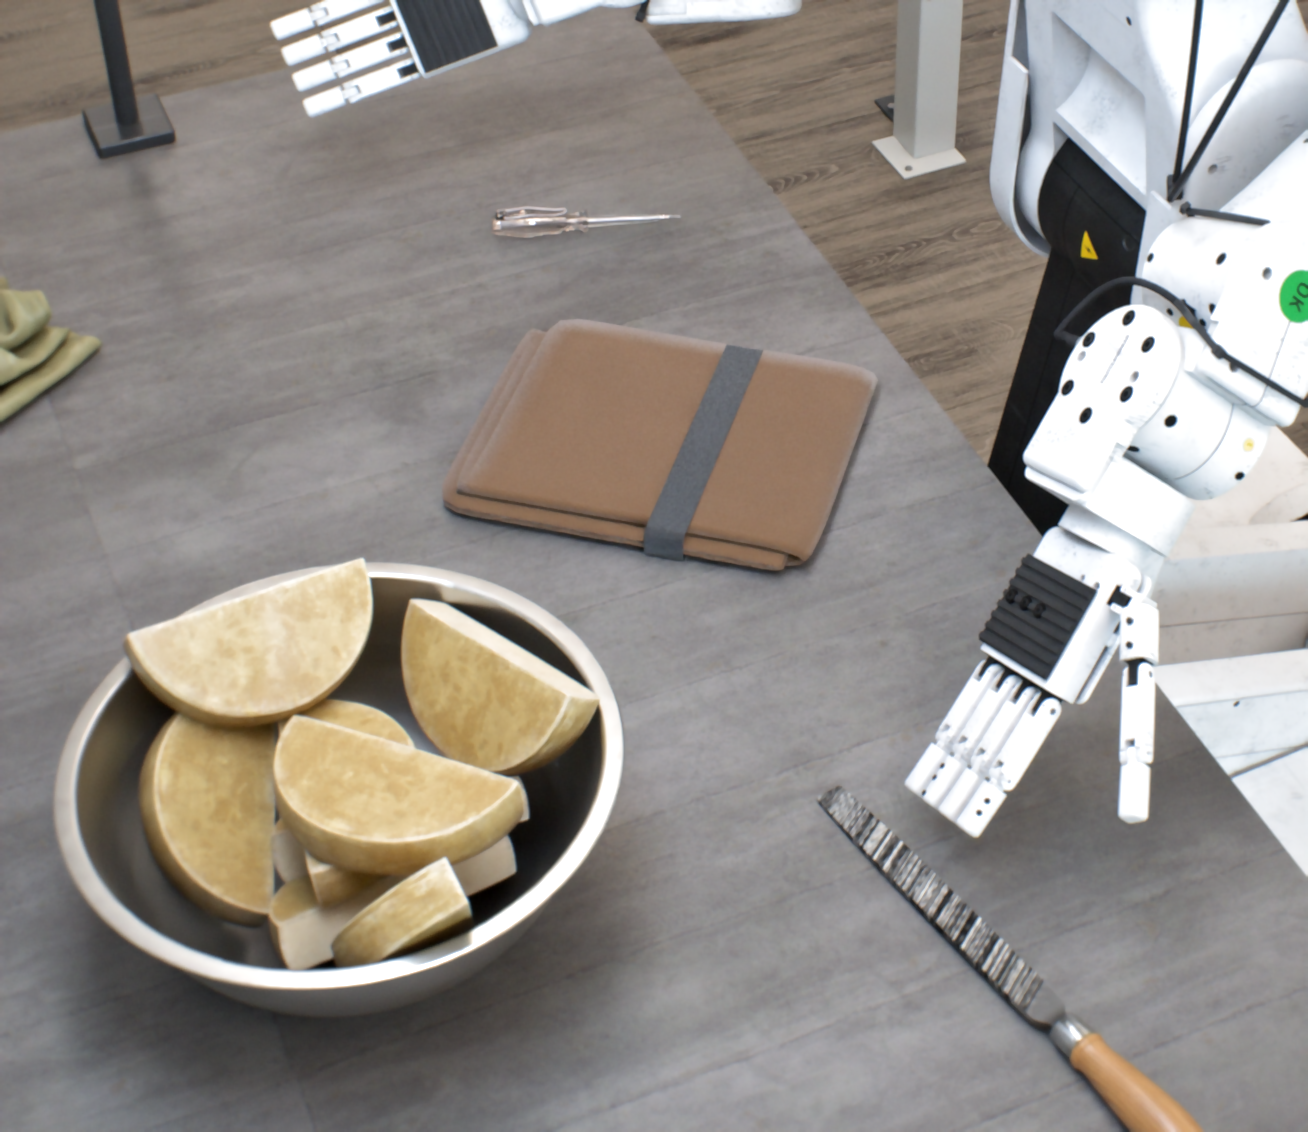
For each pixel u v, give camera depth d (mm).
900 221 3141
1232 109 1501
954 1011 1368
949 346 2949
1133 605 1376
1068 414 1418
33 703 1531
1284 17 1530
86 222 1917
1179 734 1529
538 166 1986
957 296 3024
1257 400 1396
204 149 1996
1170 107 1515
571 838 1389
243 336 1813
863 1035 1355
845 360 1804
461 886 1381
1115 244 1639
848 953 1397
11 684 1543
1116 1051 1349
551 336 1785
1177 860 1453
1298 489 2165
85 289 1852
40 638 1574
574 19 2158
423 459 1712
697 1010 1365
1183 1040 1356
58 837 1304
